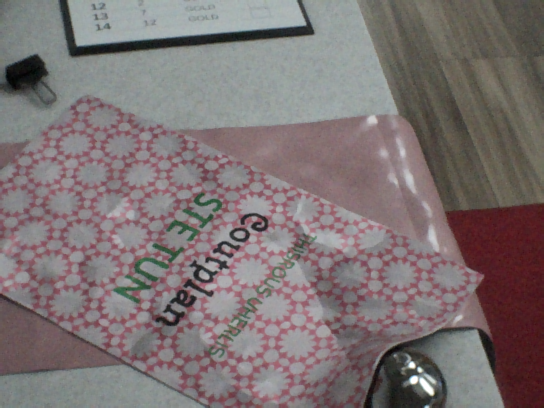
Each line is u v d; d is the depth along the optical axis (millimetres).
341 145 1110
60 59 1168
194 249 1013
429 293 996
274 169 1086
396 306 986
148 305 974
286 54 1196
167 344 949
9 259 993
